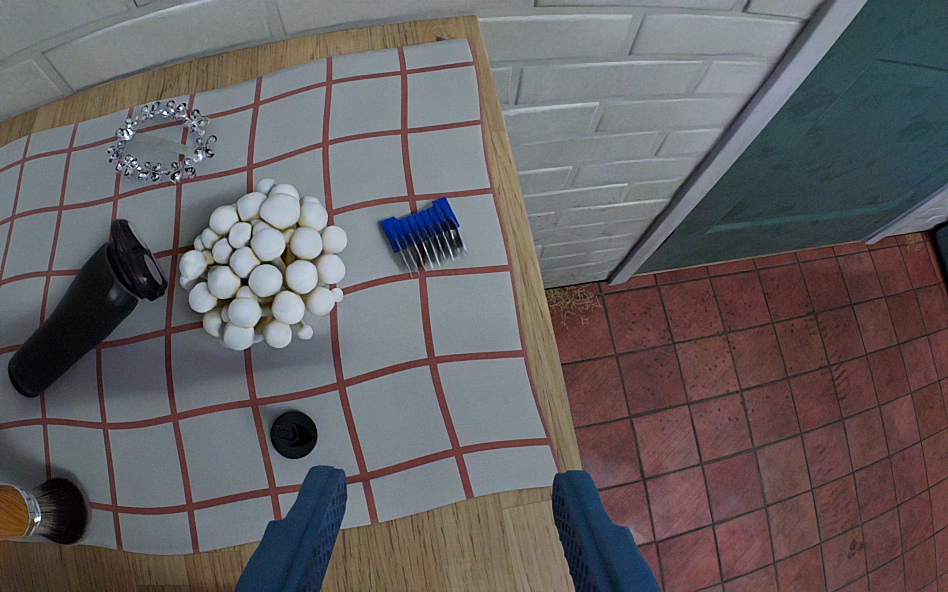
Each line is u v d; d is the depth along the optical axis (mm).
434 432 332
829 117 720
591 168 773
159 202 370
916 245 1455
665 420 1246
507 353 349
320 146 391
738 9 476
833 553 1147
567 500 150
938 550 1141
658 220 1001
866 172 938
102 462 309
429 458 326
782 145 779
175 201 371
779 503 1190
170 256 358
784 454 1229
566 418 339
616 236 1064
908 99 668
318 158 387
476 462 327
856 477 1213
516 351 350
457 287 361
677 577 1128
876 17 478
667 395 1265
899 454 1236
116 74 408
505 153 397
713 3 464
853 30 504
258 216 294
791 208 1078
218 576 294
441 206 372
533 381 346
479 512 319
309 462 321
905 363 1323
